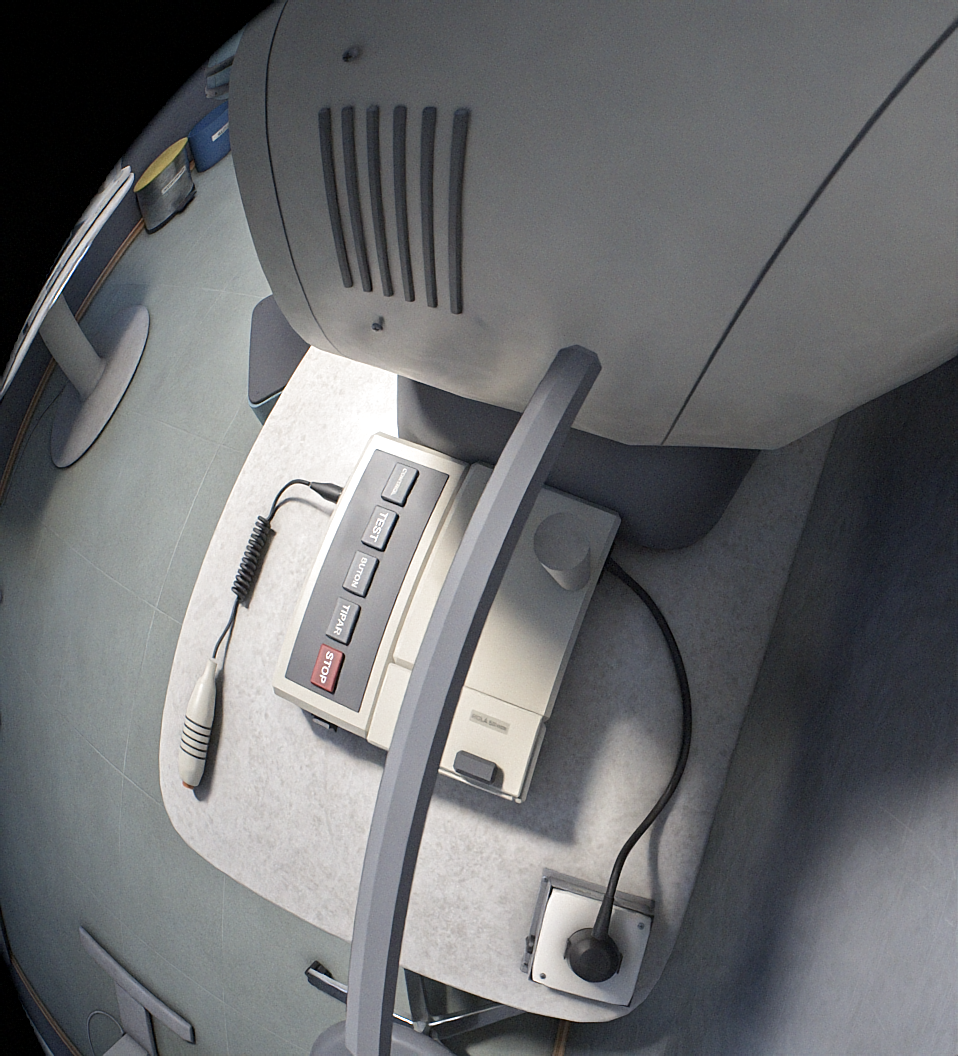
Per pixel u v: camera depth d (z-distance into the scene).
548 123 0.110
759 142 0.117
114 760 0.748
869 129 0.111
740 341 0.210
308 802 0.428
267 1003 0.865
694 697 0.569
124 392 0.738
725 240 0.155
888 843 0.377
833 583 0.610
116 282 0.606
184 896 0.809
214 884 0.859
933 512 0.471
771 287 0.178
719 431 0.294
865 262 0.164
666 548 0.551
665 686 0.560
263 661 0.421
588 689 0.536
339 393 0.461
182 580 0.887
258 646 0.420
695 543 0.582
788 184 0.132
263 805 0.408
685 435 0.303
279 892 0.403
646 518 0.499
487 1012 1.000
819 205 0.140
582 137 0.116
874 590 0.521
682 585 0.574
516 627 0.451
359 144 0.102
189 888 0.821
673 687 0.563
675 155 0.123
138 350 0.734
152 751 0.818
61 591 0.654
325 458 0.455
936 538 0.454
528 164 0.125
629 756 0.543
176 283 0.790
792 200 0.138
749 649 0.591
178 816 0.360
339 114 0.085
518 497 0.164
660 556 0.570
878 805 0.403
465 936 0.471
